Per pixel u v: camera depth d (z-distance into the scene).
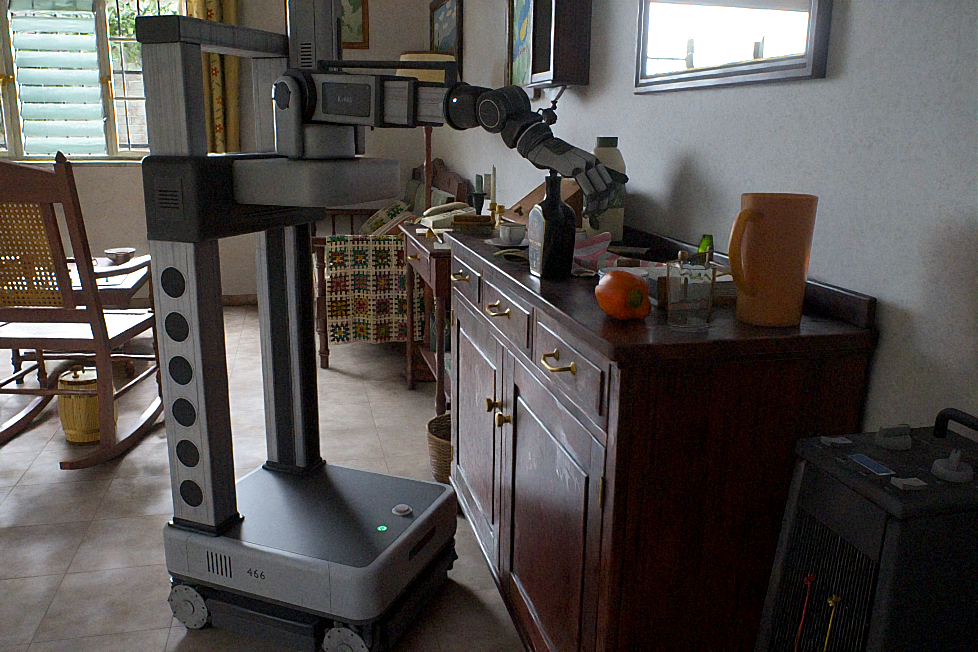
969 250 1.049
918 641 0.852
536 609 1.611
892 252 1.189
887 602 0.835
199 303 1.651
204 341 1.678
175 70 1.551
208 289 1.672
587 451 1.273
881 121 1.197
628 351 1.105
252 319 4.903
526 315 1.565
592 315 1.274
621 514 1.183
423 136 5.331
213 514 1.763
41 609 1.922
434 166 4.557
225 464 1.781
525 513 1.660
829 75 1.309
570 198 2.051
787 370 1.192
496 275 1.716
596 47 2.297
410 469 2.767
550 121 1.373
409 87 1.427
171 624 1.876
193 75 1.574
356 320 3.906
